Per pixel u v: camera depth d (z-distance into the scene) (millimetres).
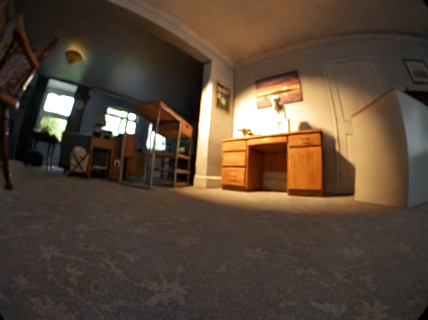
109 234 347
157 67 3206
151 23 1666
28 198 355
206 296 179
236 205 1037
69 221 339
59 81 2903
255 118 2671
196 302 163
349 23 1204
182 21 1932
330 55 1773
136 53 2645
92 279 153
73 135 1836
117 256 251
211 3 1572
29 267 86
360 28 1163
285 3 1357
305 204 1039
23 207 262
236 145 2174
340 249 277
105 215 498
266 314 131
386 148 637
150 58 2862
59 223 297
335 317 83
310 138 1519
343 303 102
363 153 921
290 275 222
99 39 2006
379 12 610
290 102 2241
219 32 2176
